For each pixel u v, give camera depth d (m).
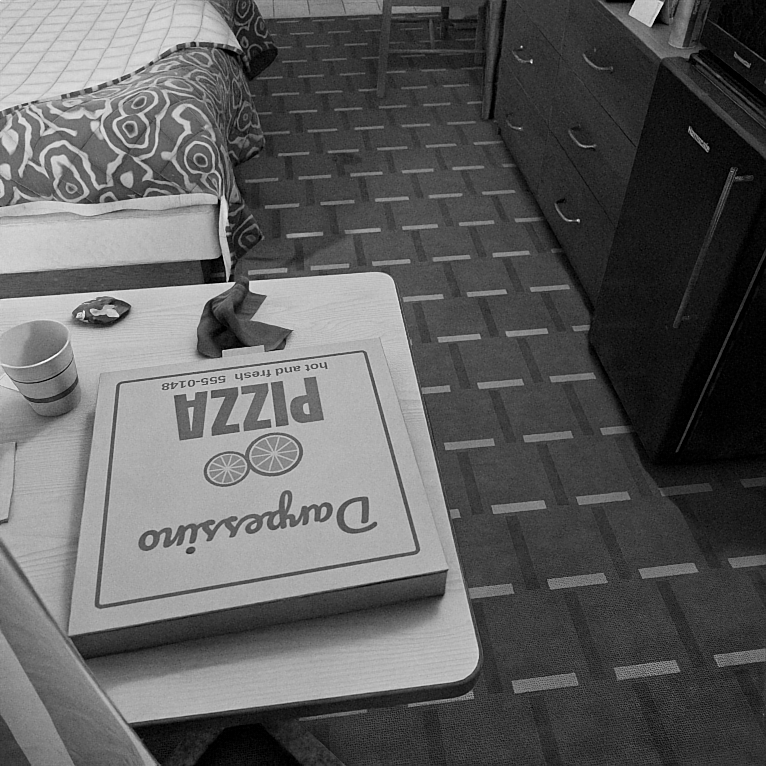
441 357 1.992
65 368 0.805
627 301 1.716
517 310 2.142
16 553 0.708
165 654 0.635
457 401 1.869
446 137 2.968
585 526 1.590
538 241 2.410
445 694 0.625
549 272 2.282
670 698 1.320
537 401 1.869
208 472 0.725
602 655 1.378
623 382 1.778
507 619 1.431
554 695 1.323
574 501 1.639
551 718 1.294
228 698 0.607
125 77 1.884
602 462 1.722
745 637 1.405
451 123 3.063
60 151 1.708
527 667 1.361
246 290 0.981
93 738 0.506
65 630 0.651
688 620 1.430
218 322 0.961
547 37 2.257
